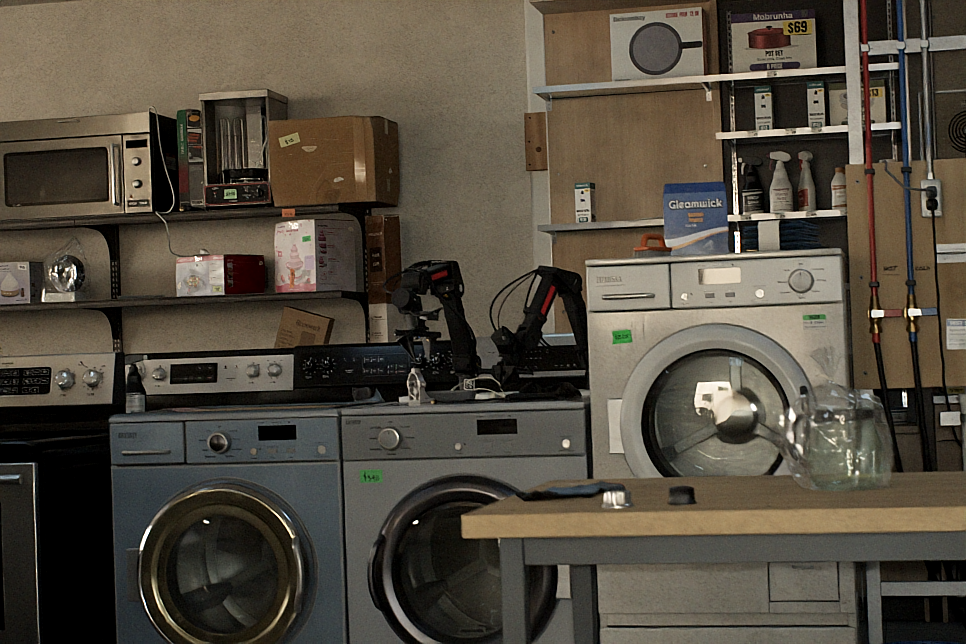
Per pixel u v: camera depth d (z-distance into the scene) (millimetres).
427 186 8394
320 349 7662
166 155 8390
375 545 5101
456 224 8363
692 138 8034
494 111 8331
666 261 5042
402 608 5129
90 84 8751
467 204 8353
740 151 8019
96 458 5895
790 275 4960
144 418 5355
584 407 5083
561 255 8152
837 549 2934
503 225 8317
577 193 7913
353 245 8250
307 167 8068
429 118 8395
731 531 2915
